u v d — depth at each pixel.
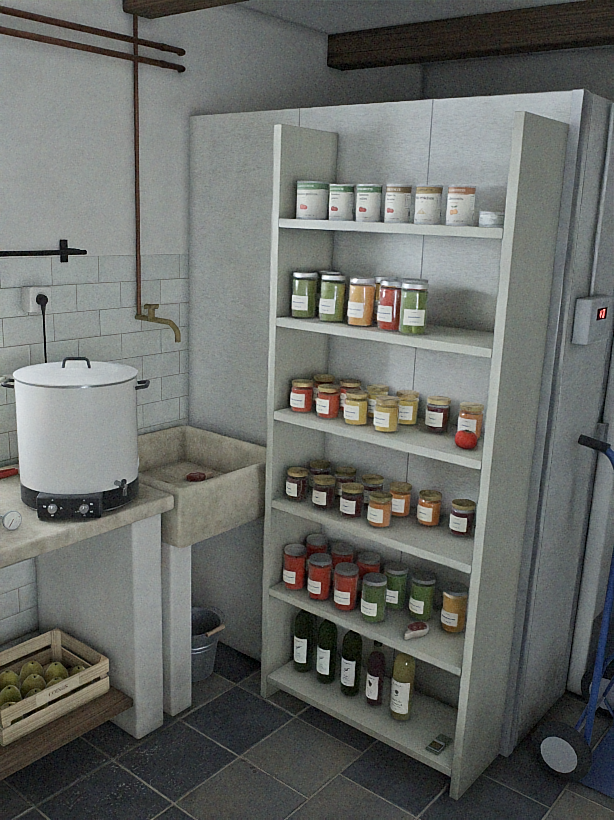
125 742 2.685
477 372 2.507
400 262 2.618
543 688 2.851
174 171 3.113
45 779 2.493
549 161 2.132
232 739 2.722
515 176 2.011
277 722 2.823
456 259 2.487
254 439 3.189
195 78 3.108
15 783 2.470
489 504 2.234
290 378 2.723
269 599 2.861
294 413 2.662
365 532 2.519
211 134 3.058
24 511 2.360
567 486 2.646
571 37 2.985
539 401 2.390
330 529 3.012
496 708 2.587
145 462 3.206
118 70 2.828
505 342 2.121
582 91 2.156
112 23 2.773
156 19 2.914
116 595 2.622
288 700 2.953
